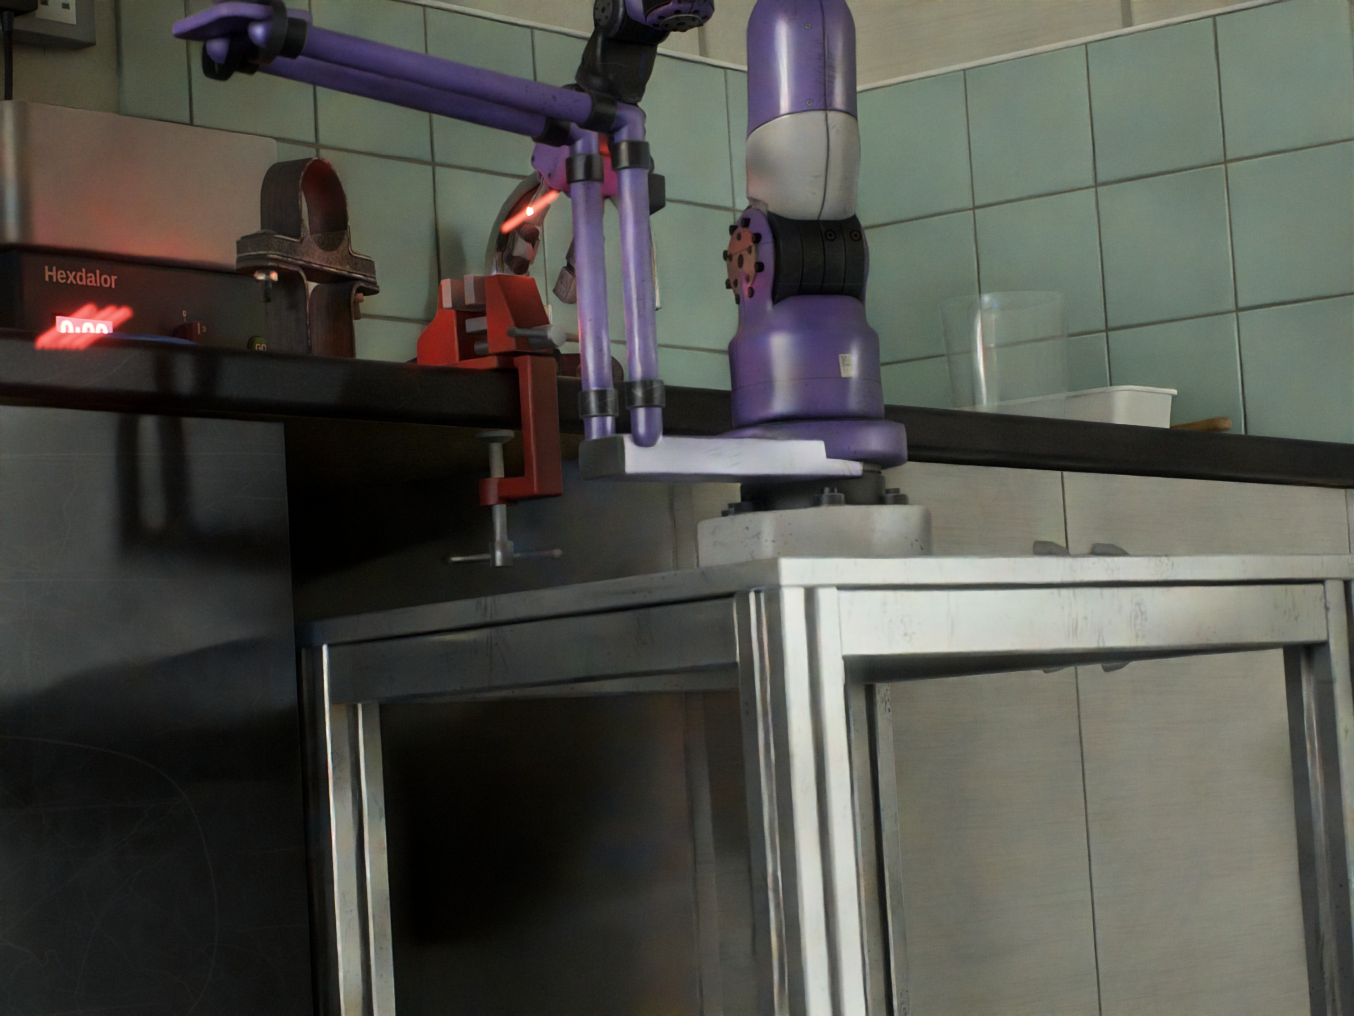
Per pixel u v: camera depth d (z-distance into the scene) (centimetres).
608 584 186.4
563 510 247.8
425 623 200.1
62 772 192.5
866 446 204.3
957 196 352.7
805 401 204.9
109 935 194.0
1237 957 293.8
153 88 282.0
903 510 204.0
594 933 244.6
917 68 357.3
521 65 319.6
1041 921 270.1
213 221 242.1
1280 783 302.9
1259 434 329.4
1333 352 324.6
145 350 198.2
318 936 208.9
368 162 301.6
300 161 226.2
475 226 312.0
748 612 177.1
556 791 247.3
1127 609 191.7
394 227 303.4
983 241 350.4
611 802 244.0
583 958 245.2
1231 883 294.3
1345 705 202.6
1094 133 342.4
